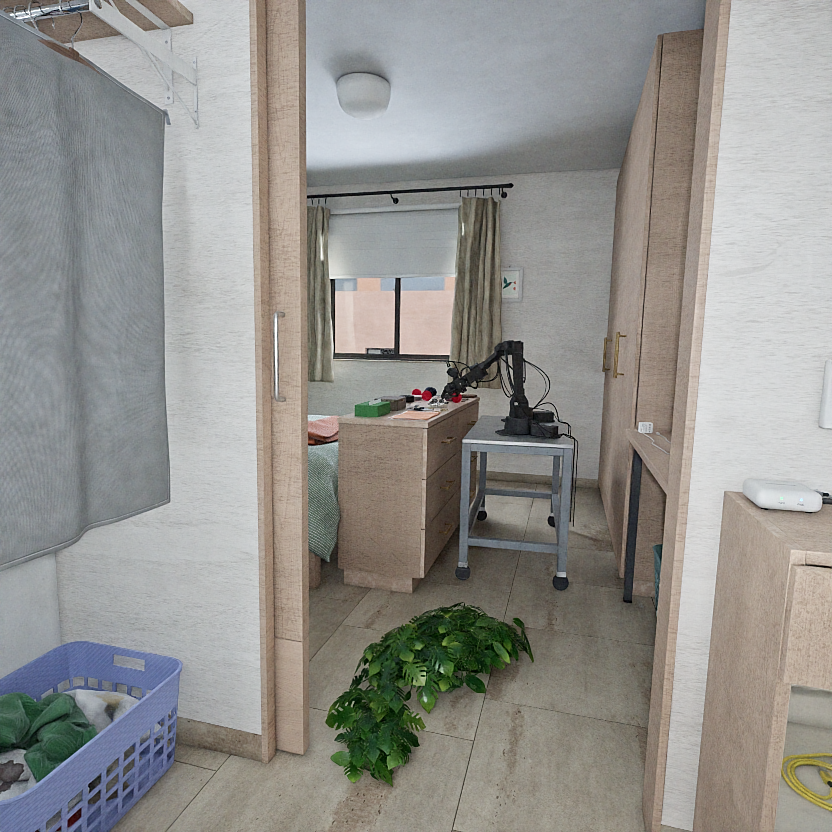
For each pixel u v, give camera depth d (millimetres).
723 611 1009
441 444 2550
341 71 2713
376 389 4722
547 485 4409
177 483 1373
